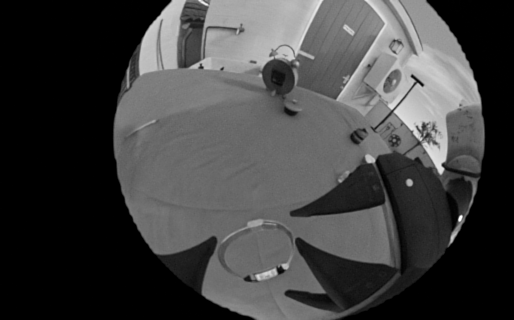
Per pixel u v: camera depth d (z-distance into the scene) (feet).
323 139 1.255
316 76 3.881
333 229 0.591
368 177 0.239
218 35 1.844
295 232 0.511
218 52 2.245
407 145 6.410
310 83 4.079
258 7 1.595
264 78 1.349
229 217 0.430
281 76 1.267
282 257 0.380
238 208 0.486
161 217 0.183
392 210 0.169
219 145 0.682
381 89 3.715
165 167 0.369
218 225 0.372
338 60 3.469
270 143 0.903
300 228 0.538
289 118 1.261
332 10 1.952
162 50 0.910
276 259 0.362
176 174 0.399
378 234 0.628
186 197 0.365
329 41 2.843
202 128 0.692
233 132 0.811
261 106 1.202
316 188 0.784
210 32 1.655
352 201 0.218
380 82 3.401
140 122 0.315
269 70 1.233
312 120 1.446
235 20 1.697
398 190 0.171
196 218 0.330
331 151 1.165
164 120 0.518
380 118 8.907
